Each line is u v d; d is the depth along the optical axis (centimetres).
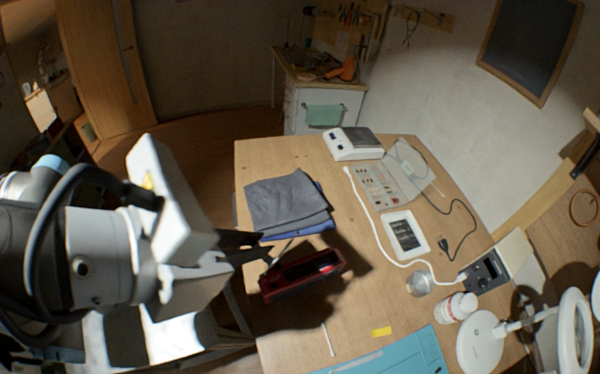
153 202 8.2
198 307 14.4
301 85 100.1
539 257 33.7
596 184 14.6
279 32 162.9
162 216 8.2
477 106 49.9
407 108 84.7
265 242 42.1
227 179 149.5
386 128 103.9
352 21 100.2
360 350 30.0
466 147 58.9
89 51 89.7
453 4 39.9
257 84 205.1
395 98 90.9
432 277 37.6
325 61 135.4
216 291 14.7
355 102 117.6
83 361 11.2
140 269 9.1
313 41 176.9
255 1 130.1
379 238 45.5
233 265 20.5
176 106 192.5
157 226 8.1
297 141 64.5
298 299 35.5
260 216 42.4
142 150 10.2
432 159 69.0
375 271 40.3
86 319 23.3
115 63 115.8
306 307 34.7
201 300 13.8
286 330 31.6
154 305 10.5
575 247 20.4
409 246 44.2
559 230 25.6
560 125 23.8
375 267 40.9
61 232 5.4
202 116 204.6
